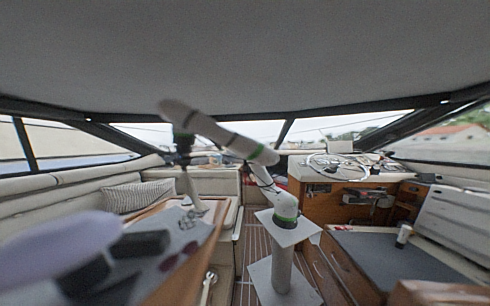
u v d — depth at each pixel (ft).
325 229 2.538
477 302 0.992
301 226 2.060
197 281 0.956
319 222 3.161
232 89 1.759
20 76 1.373
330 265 2.287
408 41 0.997
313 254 2.761
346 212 3.009
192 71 1.335
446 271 1.565
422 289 1.158
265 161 1.558
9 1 0.689
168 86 1.644
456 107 2.003
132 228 1.633
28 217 2.054
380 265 1.658
